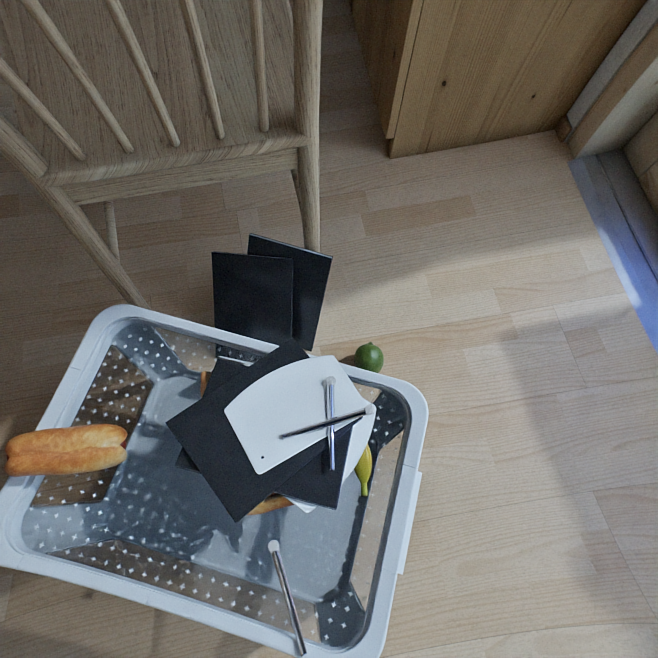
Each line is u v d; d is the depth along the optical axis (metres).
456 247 1.128
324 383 0.716
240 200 1.177
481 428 0.978
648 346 1.039
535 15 0.946
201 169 0.700
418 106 1.076
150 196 1.181
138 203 1.174
